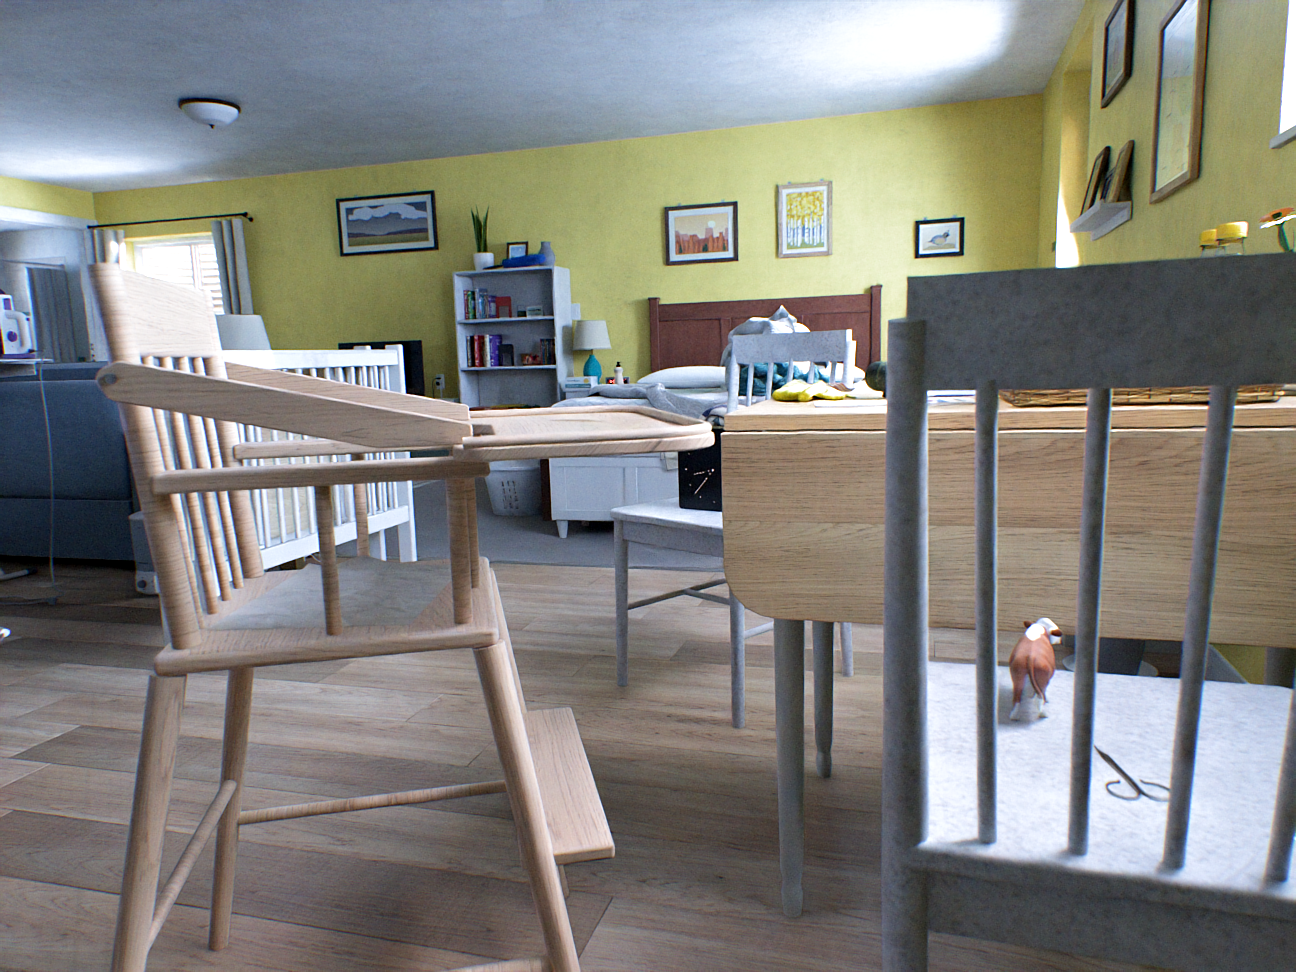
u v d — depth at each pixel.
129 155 6.600
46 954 1.347
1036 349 0.588
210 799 1.801
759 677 2.365
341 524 3.092
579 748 1.218
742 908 1.391
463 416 1.265
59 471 3.885
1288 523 1.038
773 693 2.250
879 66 5.044
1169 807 0.658
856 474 1.169
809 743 1.960
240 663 0.901
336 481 0.899
